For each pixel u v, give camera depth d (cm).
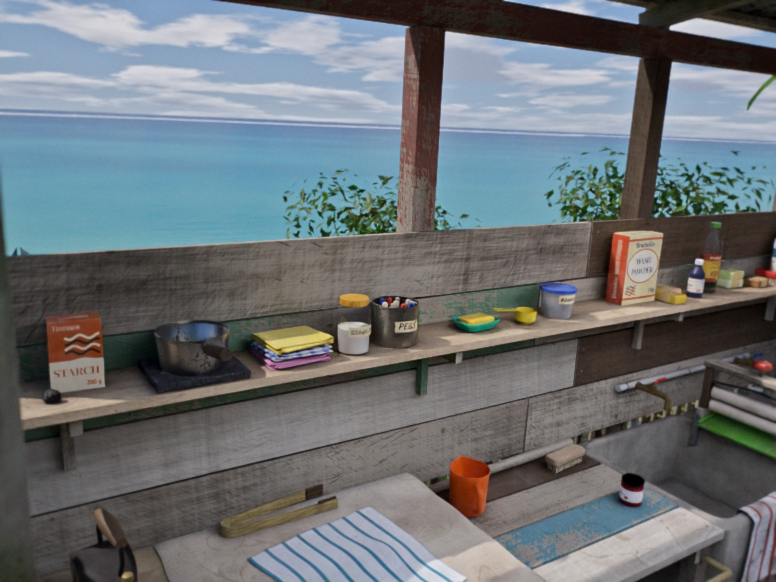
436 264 190.1
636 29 216.4
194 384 139.7
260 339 157.6
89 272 141.4
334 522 171.3
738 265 272.6
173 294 151.9
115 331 146.9
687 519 194.9
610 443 244.5
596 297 230.1
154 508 161.0
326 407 181.0
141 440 155.5
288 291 167.2
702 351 272.6
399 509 178.8
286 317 168.5
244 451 170.6
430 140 182.2
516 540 181.4
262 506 172.7
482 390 210.9
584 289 225.9
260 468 174.2
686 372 264.7
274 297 165.5
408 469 201.7
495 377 212.7
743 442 240.8
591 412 242.8
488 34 186.5
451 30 181.8
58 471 147.1
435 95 179.8
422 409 199.4
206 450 164.9
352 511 176.9
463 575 153.2
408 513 177.1
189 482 164.4
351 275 175.9
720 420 255.2
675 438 266.9
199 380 140.1
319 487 182.6
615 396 248.3
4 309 43.0
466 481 188.1
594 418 244.5
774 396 297.2
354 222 682.1
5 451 45.0
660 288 236.9
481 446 216.3
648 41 220.6
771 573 208.6
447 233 189.7
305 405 177.3
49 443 144.8
